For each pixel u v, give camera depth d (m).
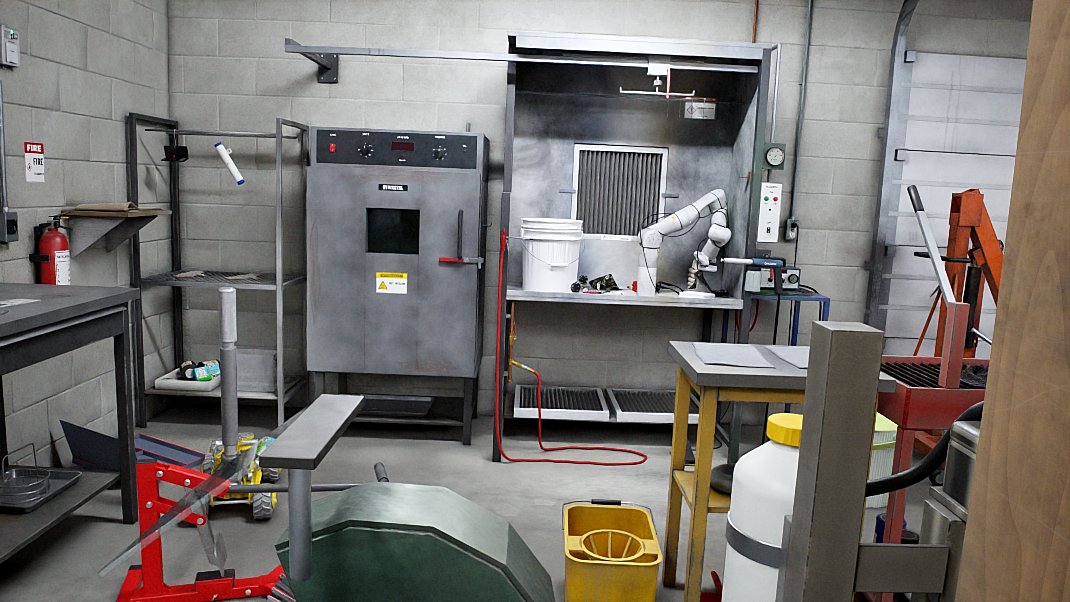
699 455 2.085
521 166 3.877
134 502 2.762
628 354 4.292
